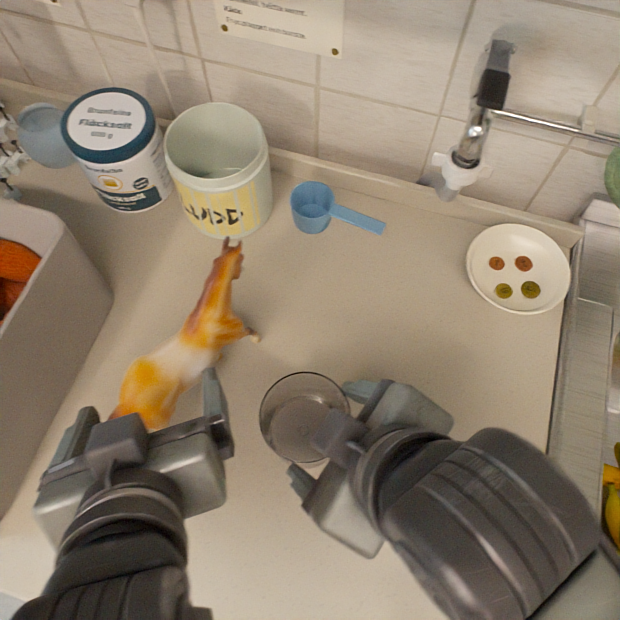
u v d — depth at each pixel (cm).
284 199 65.4
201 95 67.8
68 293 49.0
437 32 50.1
